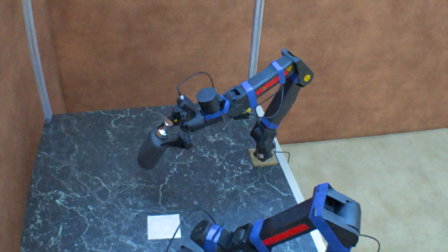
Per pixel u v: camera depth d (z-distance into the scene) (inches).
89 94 89.13
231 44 88.14
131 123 61.07
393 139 115.30
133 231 44.38
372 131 115.01
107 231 43.99
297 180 99.48
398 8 89.21
